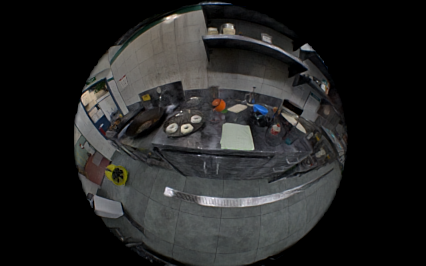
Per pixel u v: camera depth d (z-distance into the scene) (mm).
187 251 282
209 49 411
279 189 765
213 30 202
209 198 830
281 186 787
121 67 344
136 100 831
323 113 404
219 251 300
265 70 465
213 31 209
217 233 501
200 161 475
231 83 656
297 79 347
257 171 553
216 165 497
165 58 454
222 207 742
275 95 629
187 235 468
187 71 590
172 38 288
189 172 758
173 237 415
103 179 649
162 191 860
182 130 412
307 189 556
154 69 529
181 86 701
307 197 459
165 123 490
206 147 356
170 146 377
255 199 754
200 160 462
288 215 433
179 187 926
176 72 593
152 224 482
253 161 408
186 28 219
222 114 551
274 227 394
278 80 491
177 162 562
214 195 858
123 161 1130
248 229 486
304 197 494
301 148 303
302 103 544
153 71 546
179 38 302
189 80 668
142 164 1137
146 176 988
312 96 382
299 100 534
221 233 498
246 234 440
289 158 357
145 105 889
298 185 690
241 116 531
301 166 417
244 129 425
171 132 424
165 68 543
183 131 411
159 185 917
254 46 253
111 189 604
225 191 886
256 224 511
